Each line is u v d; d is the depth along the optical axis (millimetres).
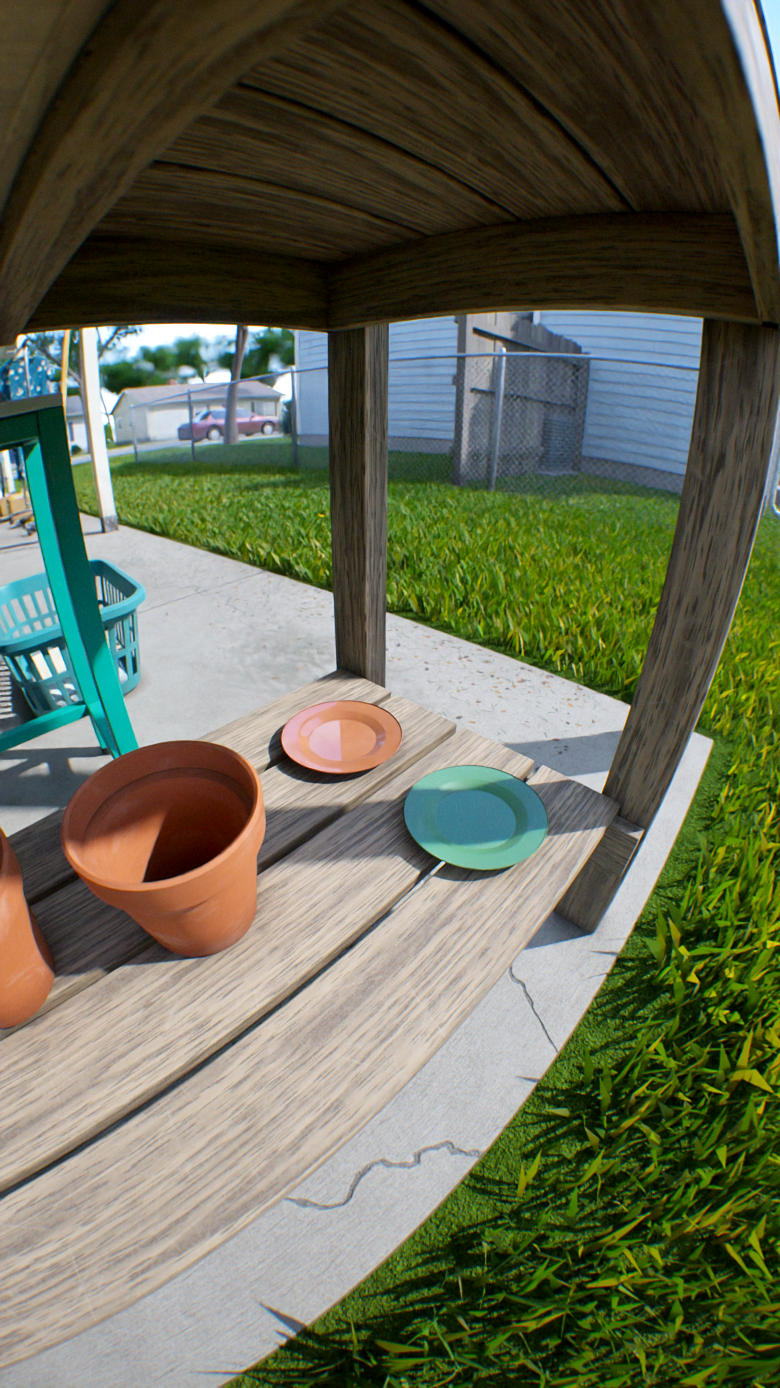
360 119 165
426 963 359
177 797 396
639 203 229
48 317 285
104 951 345
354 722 639
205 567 2084
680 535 370
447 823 488
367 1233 304
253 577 1941
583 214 271
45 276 164
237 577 1946
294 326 467
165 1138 223
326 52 103
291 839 473
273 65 109
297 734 604
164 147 85
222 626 1520
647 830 505
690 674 411
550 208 272
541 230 300
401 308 426
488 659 1341
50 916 365
